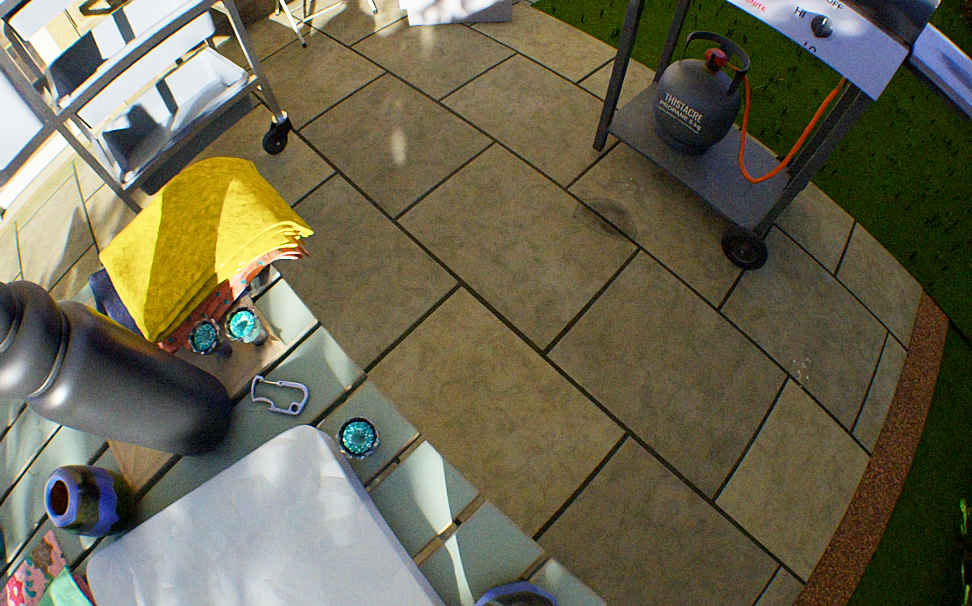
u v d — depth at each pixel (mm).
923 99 1830
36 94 639
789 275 1265
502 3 1733
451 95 1596
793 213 1374
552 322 1204
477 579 332
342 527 320
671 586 893
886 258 1300
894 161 1530
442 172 1427
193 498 321
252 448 377
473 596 325
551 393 1120
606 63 1700
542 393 1120
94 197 1443
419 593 298
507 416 1095
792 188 970
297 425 389
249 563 300
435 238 1320
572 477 1026
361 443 350
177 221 418
